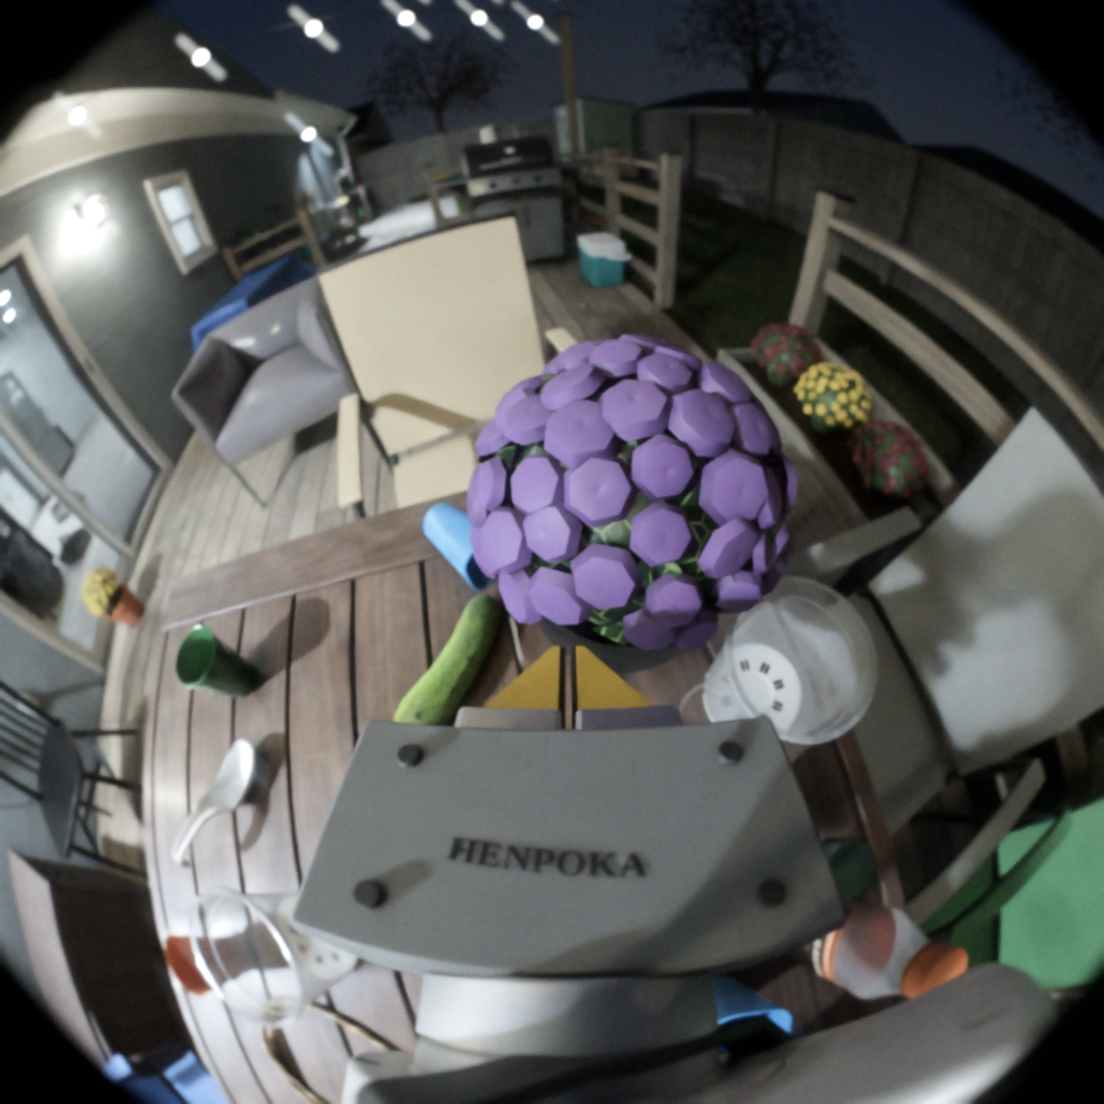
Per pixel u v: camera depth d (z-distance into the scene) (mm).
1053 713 289
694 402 148
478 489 193
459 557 404
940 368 718
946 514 527
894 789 506
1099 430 264
